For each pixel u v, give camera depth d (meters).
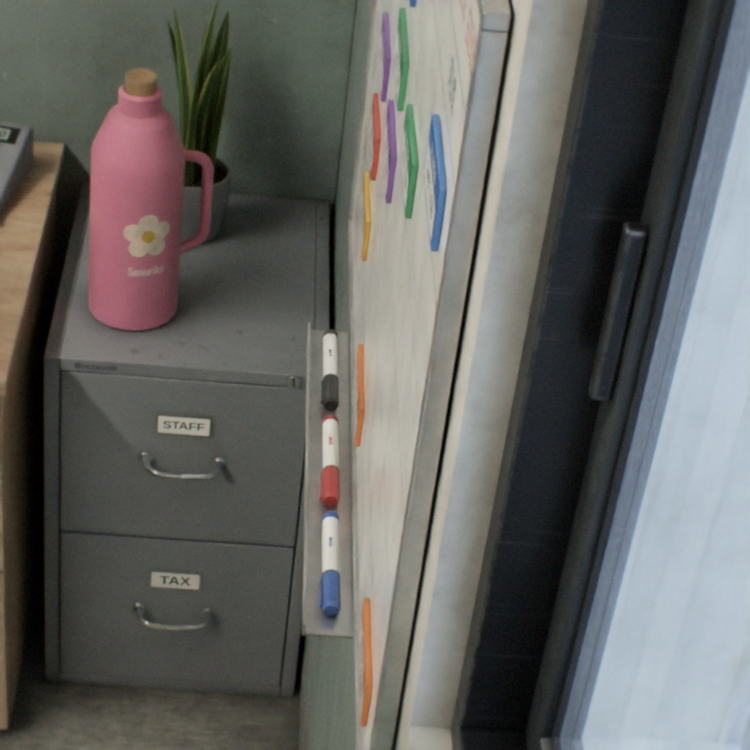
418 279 1.378
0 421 2.476
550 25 1.014
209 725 2.928
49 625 2.893
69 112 2.915
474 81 1.087
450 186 1.209
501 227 1.091
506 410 1.173
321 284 2.808
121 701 2.950
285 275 2.818
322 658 2.456
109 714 2.924
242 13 2.818
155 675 2.962
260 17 2.822
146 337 2.646
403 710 1.397
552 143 1.058
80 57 2.858
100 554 2.805
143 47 2.849
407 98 1.593
